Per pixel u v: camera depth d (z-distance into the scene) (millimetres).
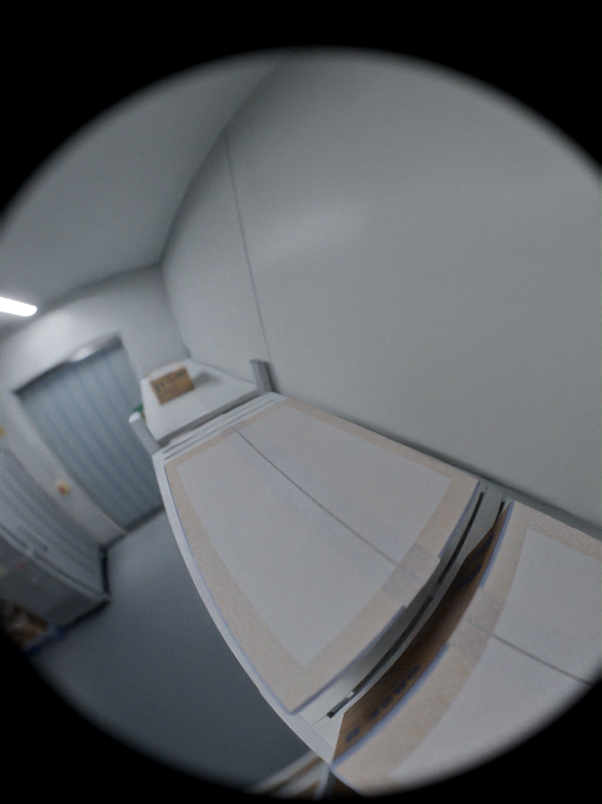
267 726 606
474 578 138
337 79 116
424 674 76
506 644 72
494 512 290
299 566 154
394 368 431
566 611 69
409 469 223
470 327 283
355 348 479
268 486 232
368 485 215
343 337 487
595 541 95
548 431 250
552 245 138
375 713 71
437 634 117
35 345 912
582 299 142
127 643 956
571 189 77
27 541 702
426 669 79
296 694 75
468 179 158
